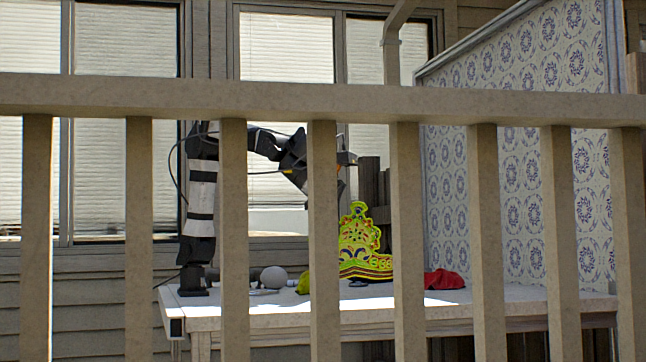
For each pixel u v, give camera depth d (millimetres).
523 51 1995
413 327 1048
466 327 1458
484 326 1077
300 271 3637
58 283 3339
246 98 950
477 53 2271
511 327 1473
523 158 1996
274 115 996
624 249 1162
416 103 1011
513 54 2050
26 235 926
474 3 4012
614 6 1591
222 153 1000
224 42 3621
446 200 2506
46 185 937
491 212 1096
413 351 1045
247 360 983
